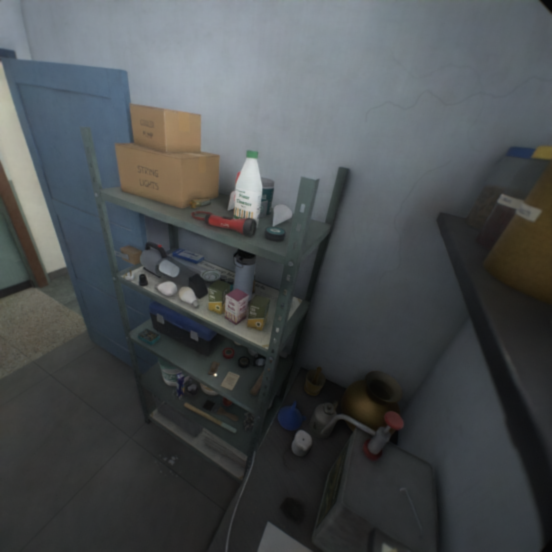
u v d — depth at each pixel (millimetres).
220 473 1606
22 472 1467
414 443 970
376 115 805
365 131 836
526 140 680
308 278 1171
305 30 796
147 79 1117
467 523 564
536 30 594
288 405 1213
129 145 912
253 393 1157
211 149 1119
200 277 1116
